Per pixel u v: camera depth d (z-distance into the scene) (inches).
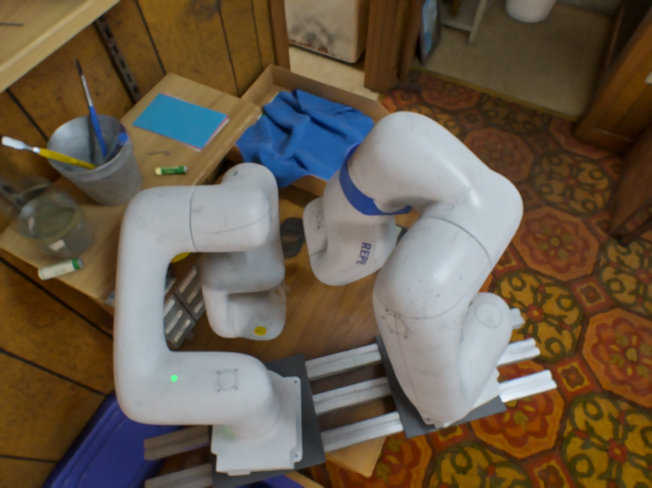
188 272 29.03
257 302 27.06
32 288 26.72
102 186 21.69
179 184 24.38
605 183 75.77
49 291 28.16
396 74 87.70
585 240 69.89
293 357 30.44
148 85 28.78
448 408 17.58
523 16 98.36
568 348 60.94
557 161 78.25
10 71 13.09
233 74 37.23
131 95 27.40
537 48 94.44
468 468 53.30
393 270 13.91
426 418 28.28
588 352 60.67
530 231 70.70
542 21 99.37
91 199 23.82
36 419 31.74
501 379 58.74
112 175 21.42
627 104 72.28
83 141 22.93
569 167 77.56
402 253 14.15
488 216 14.48
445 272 13.42
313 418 28.42
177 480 26.97
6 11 14.20
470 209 14.49
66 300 29.74
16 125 21.80
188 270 28.98
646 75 67.46
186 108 27.35
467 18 93.28
